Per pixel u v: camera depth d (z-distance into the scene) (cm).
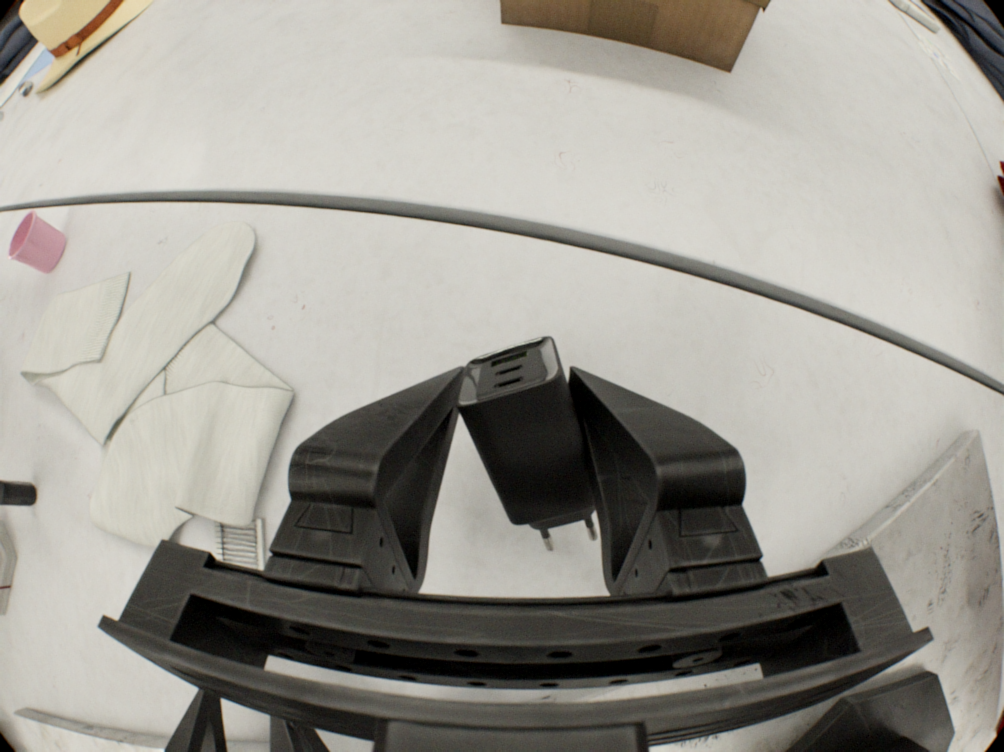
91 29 32.8
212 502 16.2
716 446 7.5
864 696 11.9
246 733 14.8
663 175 21.2
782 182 21.0
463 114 22.8
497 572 16.9
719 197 20.7
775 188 20.9
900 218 20.4
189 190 23.1
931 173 21.5
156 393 18.9
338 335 19.7
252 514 17.1
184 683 15.4
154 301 20.4
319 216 21.4
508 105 22.8
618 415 9.5
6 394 20.3
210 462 16.8
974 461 14.7
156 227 22.4
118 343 19.8
